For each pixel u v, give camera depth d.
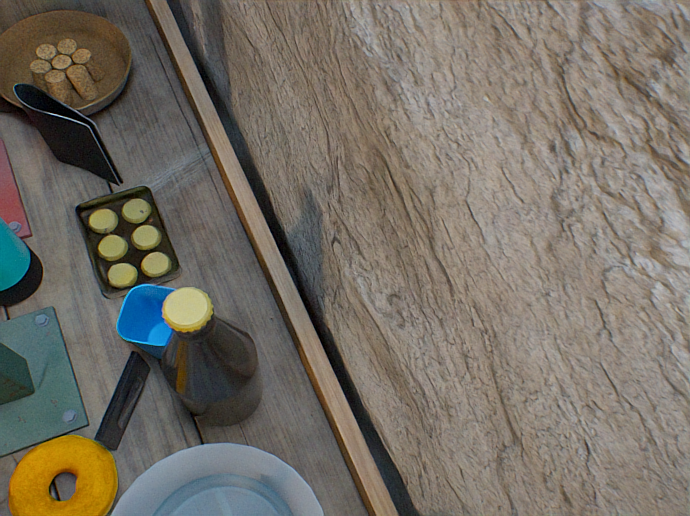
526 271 0.275
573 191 0.222
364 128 0.394
